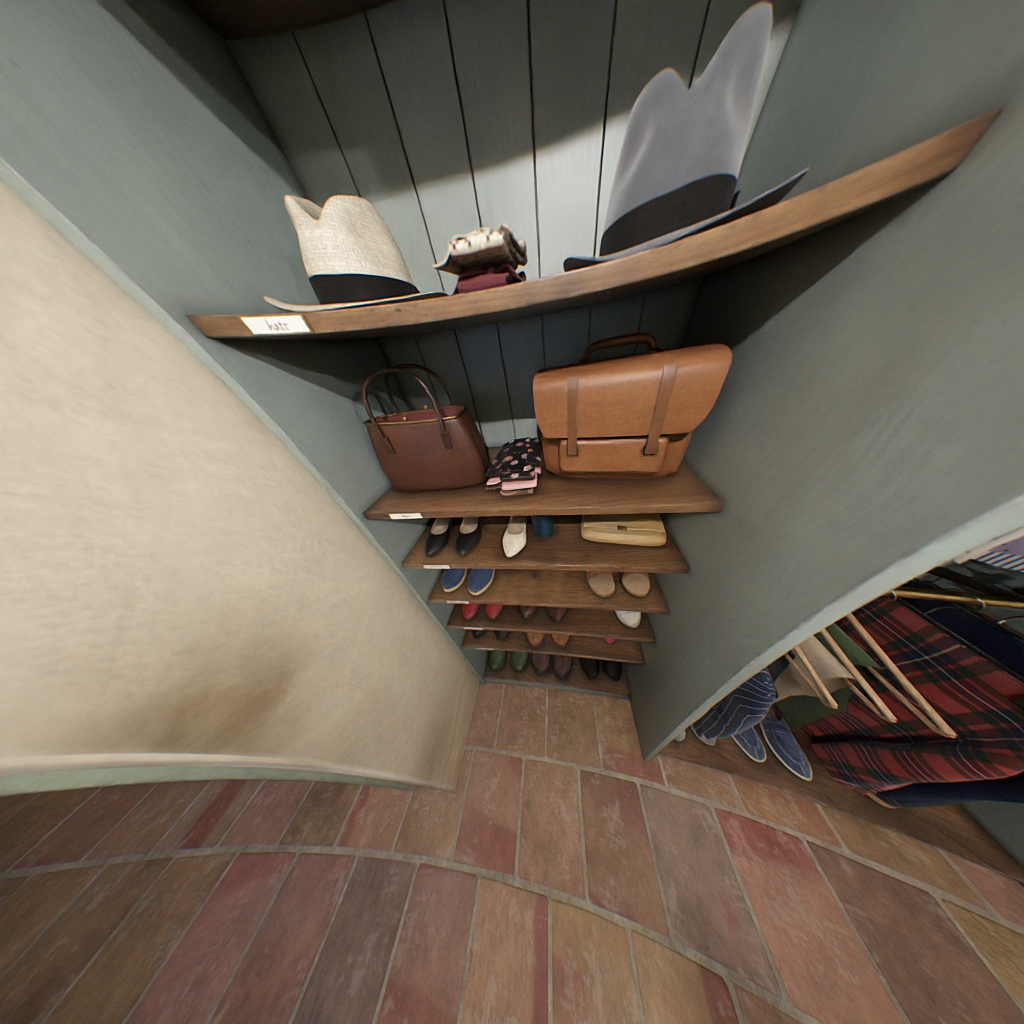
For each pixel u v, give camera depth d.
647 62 0.430
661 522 0.672
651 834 1.019
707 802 1.062
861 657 0.715
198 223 0.399
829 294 0.309
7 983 1.139
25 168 0.312
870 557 0.270
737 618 0.446
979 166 0.237
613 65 0.432
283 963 0.996
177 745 0.388
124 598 0.344
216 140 0.438
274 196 0.492
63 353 0.326
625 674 1.311
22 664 0.307
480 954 0.926
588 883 0.968
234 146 0.456
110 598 0.337
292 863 1.119
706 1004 0.861
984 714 0.662
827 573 0.305
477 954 0.927
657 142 0.299
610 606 0.745
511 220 0.517
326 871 1.084
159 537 0.361
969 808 1.035
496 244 0.285
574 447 0.503
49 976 1.120
